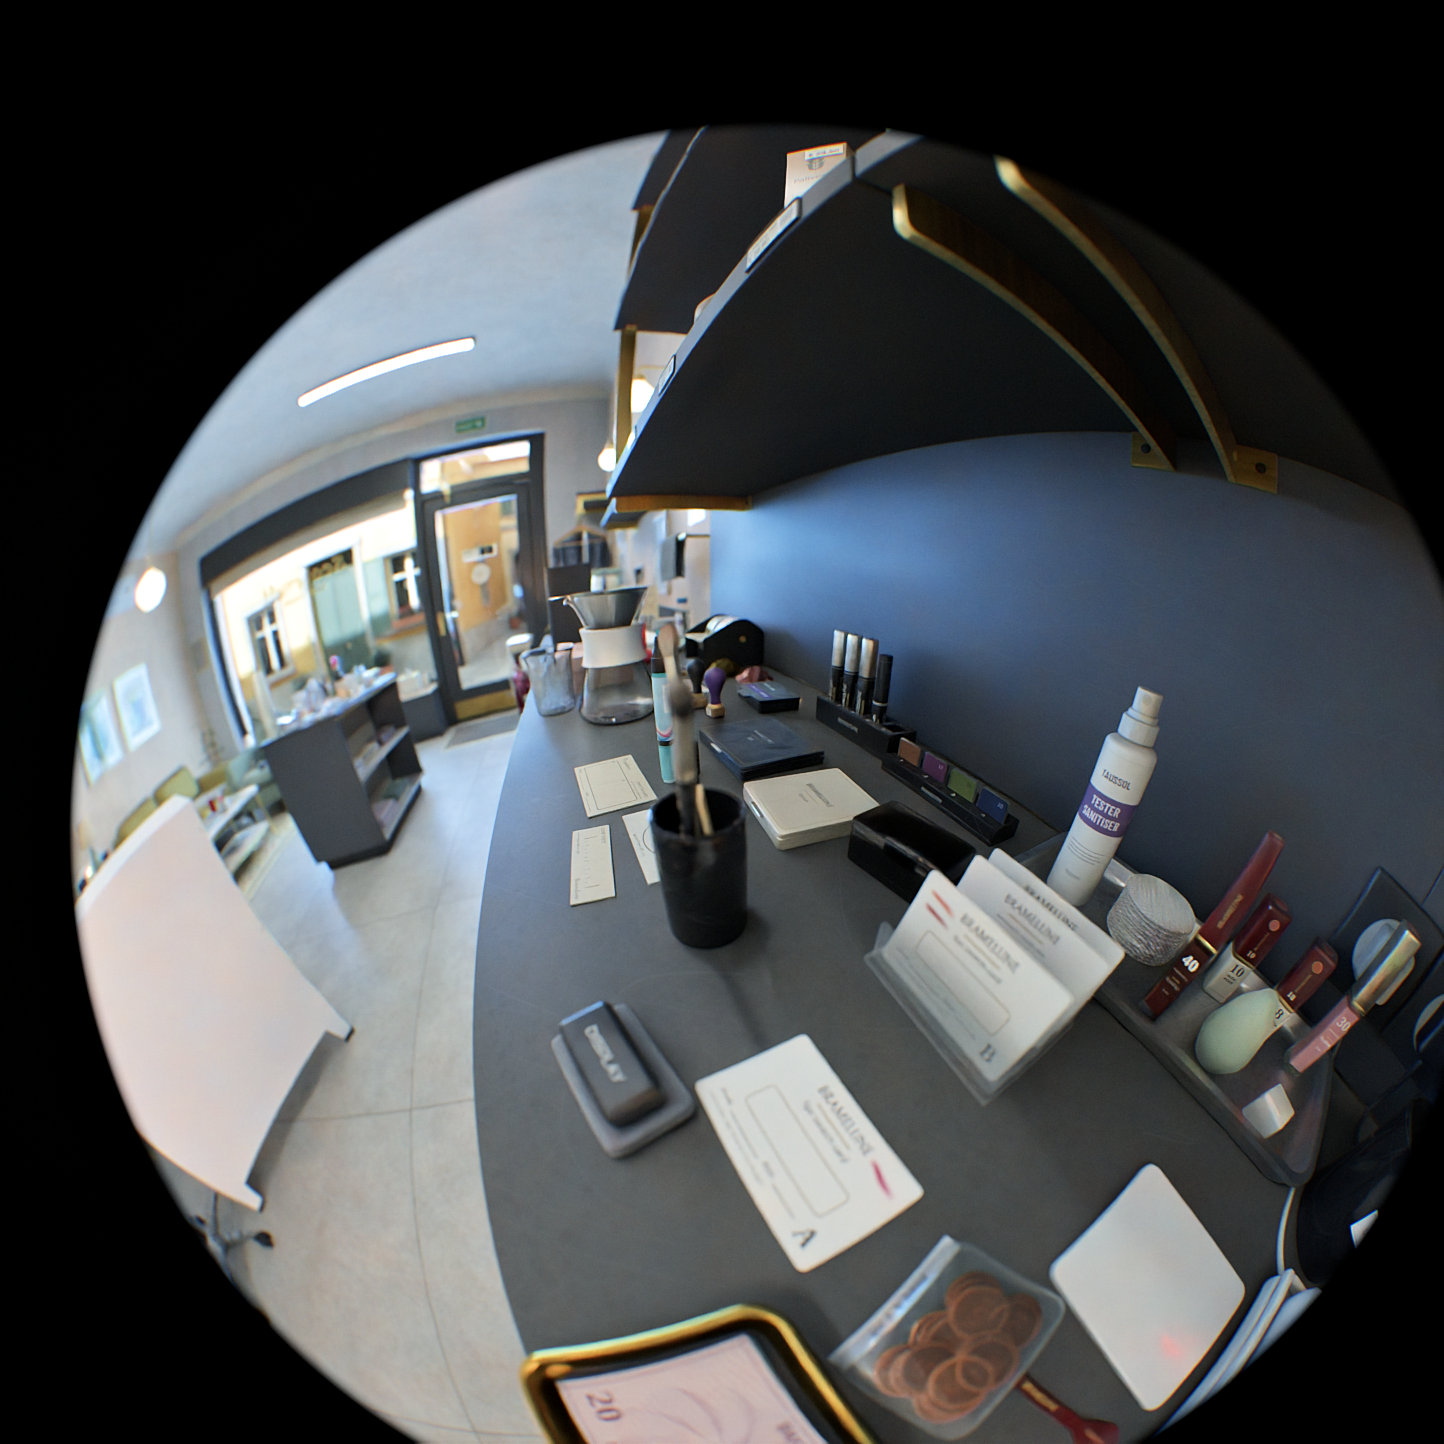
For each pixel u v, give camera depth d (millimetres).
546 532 2730
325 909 1237
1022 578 290
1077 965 152
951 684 408
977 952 169
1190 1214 73
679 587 1289
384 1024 902
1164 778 229
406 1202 504
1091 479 194
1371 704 69
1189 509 140
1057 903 177
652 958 215
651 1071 137
